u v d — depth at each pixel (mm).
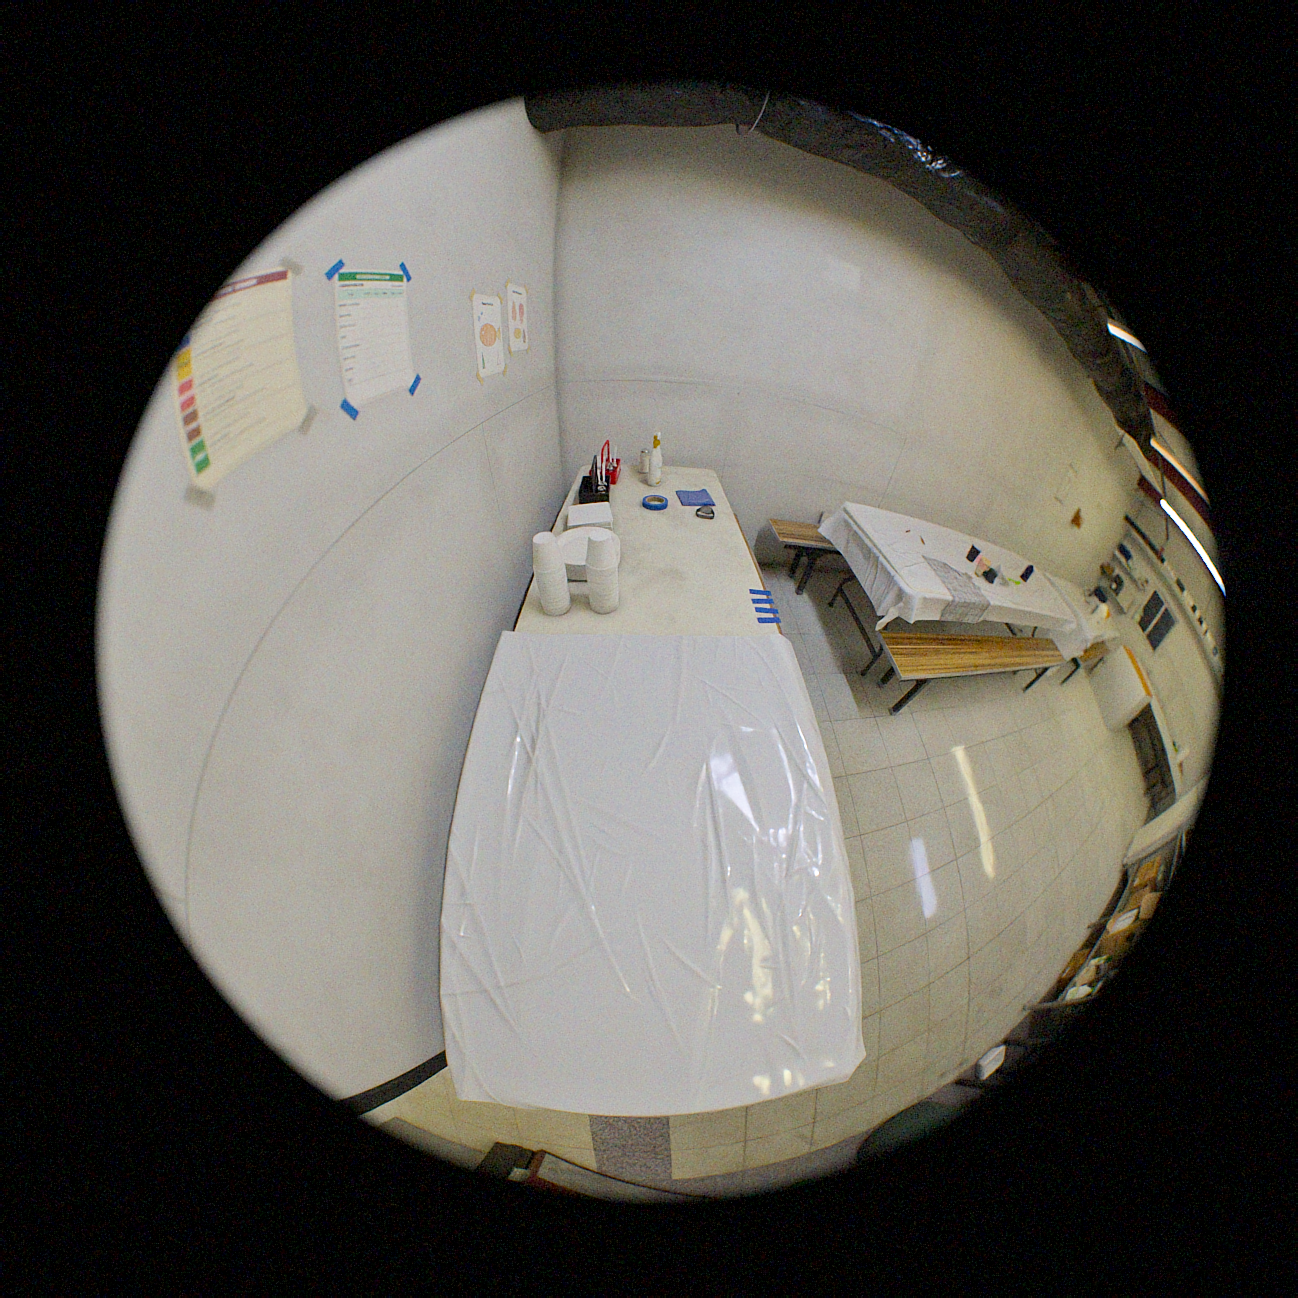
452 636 769
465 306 473
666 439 1709
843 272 831
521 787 606
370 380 312
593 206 610
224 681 152
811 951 407
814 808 600
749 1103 163
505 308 664
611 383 1439
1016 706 1642
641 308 1118
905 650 1340
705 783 643
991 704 1656
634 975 386
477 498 840
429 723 649
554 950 404
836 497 1969
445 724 721
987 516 1901
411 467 513
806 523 2043
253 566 195
